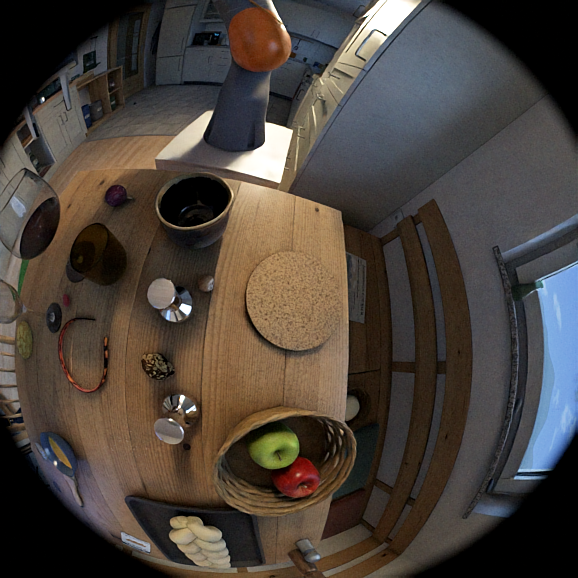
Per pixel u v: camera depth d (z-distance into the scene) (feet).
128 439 0.429
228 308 0.883
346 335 1.084
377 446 1.846
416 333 2.016
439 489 0.627
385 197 2.527
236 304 0.904
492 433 0.591
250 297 0.913
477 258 1.384
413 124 1.243
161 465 0.444
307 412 0.627
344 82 1.192
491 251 1.198
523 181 0.617
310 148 1.914
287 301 0.980
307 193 2.672
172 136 3.829
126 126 3.218
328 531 0.885
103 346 0.553
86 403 0.380
